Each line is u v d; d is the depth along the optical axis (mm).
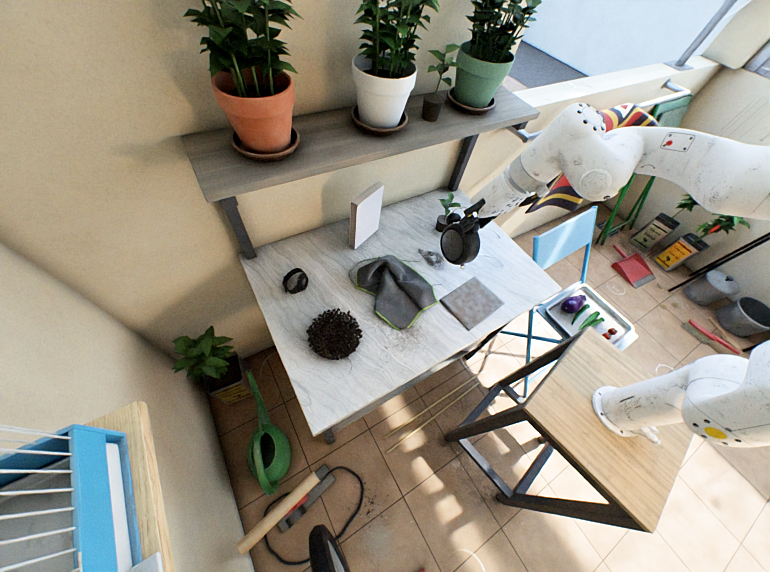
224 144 589
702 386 525
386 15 511
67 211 596
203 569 764
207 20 424
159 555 248
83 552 208
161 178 638
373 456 1291
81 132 515
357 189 963
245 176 543
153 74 505
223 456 1233
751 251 1860
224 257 899
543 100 1139
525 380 1433
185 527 766
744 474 1409
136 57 479
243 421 1314
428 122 720
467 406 1450
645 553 1201
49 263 655
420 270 947
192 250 820
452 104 769
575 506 826
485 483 1279
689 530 1261
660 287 2015
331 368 745
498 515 1220
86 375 649
